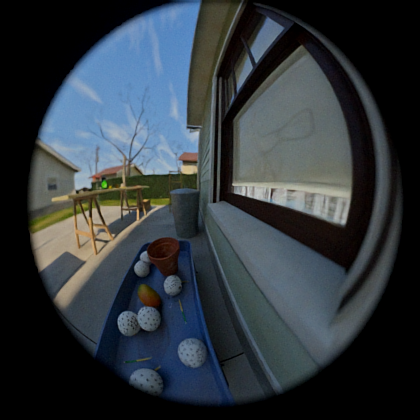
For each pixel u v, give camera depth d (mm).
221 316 320
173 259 372
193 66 684
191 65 655
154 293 228
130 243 831
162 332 111
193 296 304
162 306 219
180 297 287
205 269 711
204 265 758
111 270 372
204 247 1033
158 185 4287
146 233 1153
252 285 212
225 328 244
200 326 168
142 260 361
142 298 178
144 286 232
